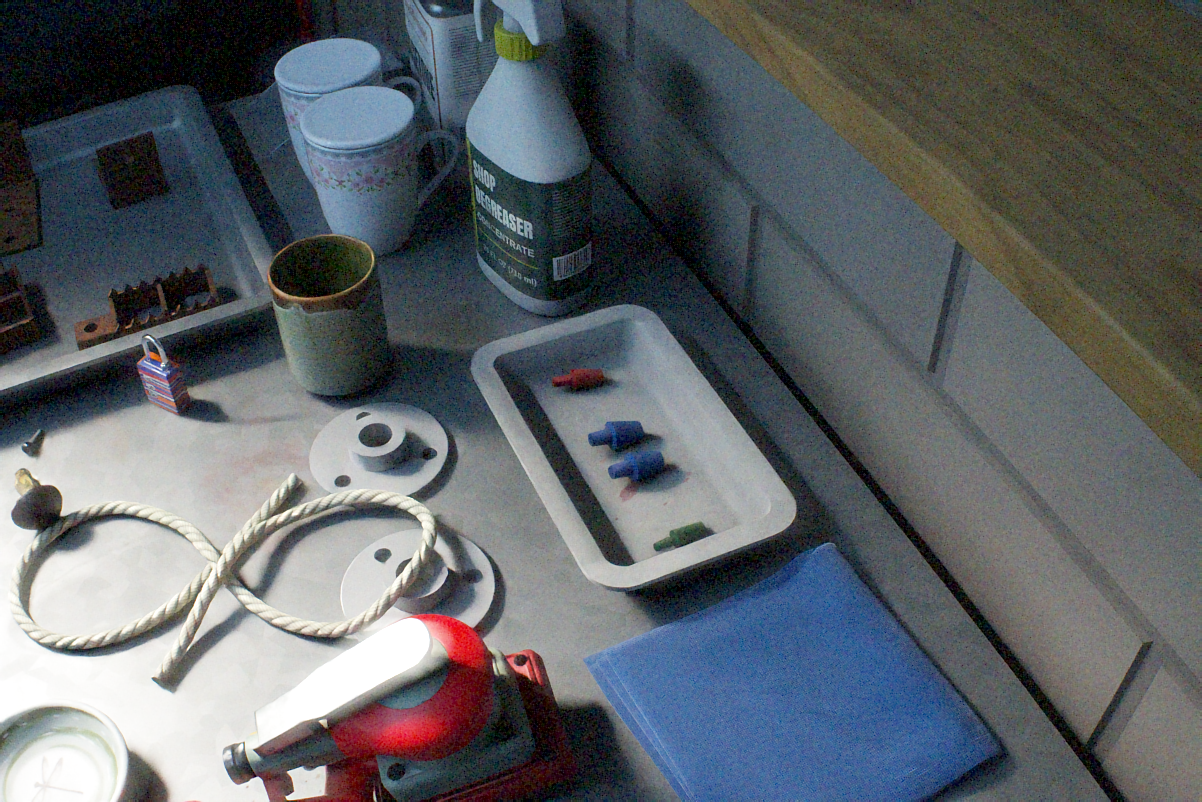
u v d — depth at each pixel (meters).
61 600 0.708
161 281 0.892
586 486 0.764
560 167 0.800
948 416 0.690
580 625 0.692
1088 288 0.290
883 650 0.656
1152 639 0.571
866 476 0.803
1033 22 0.395
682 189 0.942
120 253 0.955
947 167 0.329
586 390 0.826
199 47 2.017
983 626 0.715
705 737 0.628
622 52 0.970
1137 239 0.304
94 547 0.738
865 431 0.787
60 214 1.000
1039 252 0.301
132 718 0.648
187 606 0.705
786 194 0.792
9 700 0.655
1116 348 0.282
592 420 0.806
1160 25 0.397
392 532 0.744
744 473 0.738
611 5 0.960
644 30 0.917
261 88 2.845
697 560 0.686
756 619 0.682
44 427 0.816
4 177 1.021
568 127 0.800
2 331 0.858
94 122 1.061
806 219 0.777
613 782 0.619
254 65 2.798
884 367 0.741
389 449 0.767
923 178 0.337
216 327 0.862
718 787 0.606
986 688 0.651
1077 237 0.305
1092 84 0.364
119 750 0.608
